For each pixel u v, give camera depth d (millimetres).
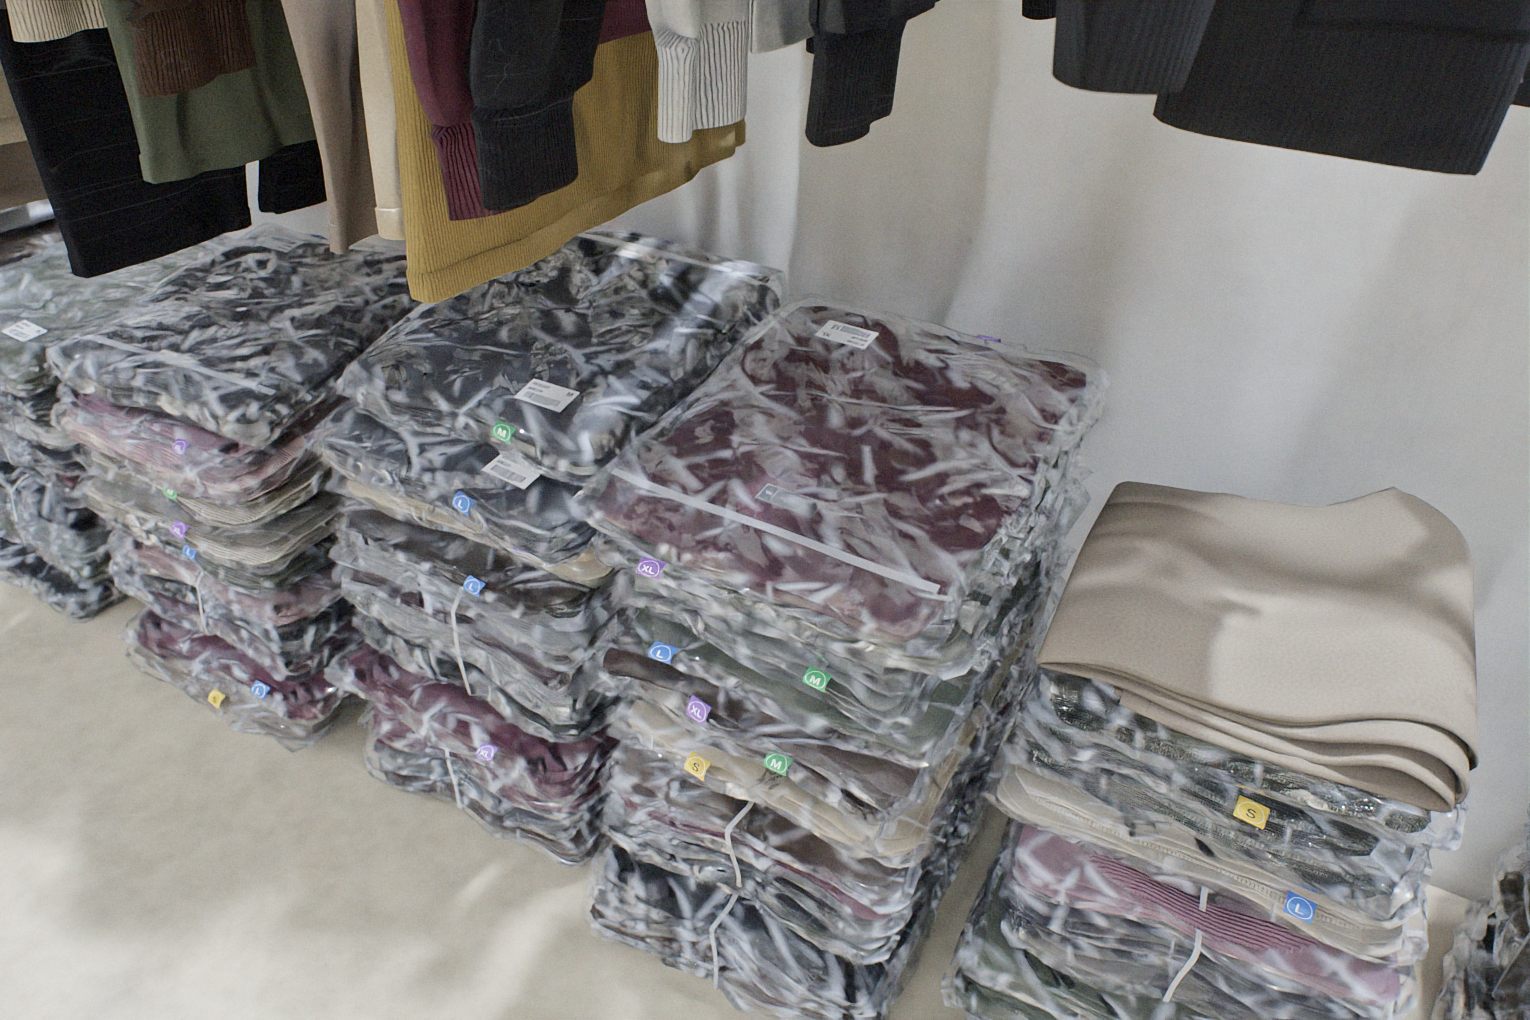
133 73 857
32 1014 1041
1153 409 1143
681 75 628
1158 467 1168
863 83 601
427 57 660
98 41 1010
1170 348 1107
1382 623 795
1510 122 895
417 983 1085
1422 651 770
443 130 690
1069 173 1079
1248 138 602
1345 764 736
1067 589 871
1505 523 1030
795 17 638
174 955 1098
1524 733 1108
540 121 660
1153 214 1059
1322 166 973
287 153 1222
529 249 881
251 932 1123
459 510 1016
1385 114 566
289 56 973
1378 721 737
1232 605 829
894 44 638
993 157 1107
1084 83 516
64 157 1023
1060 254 1118
